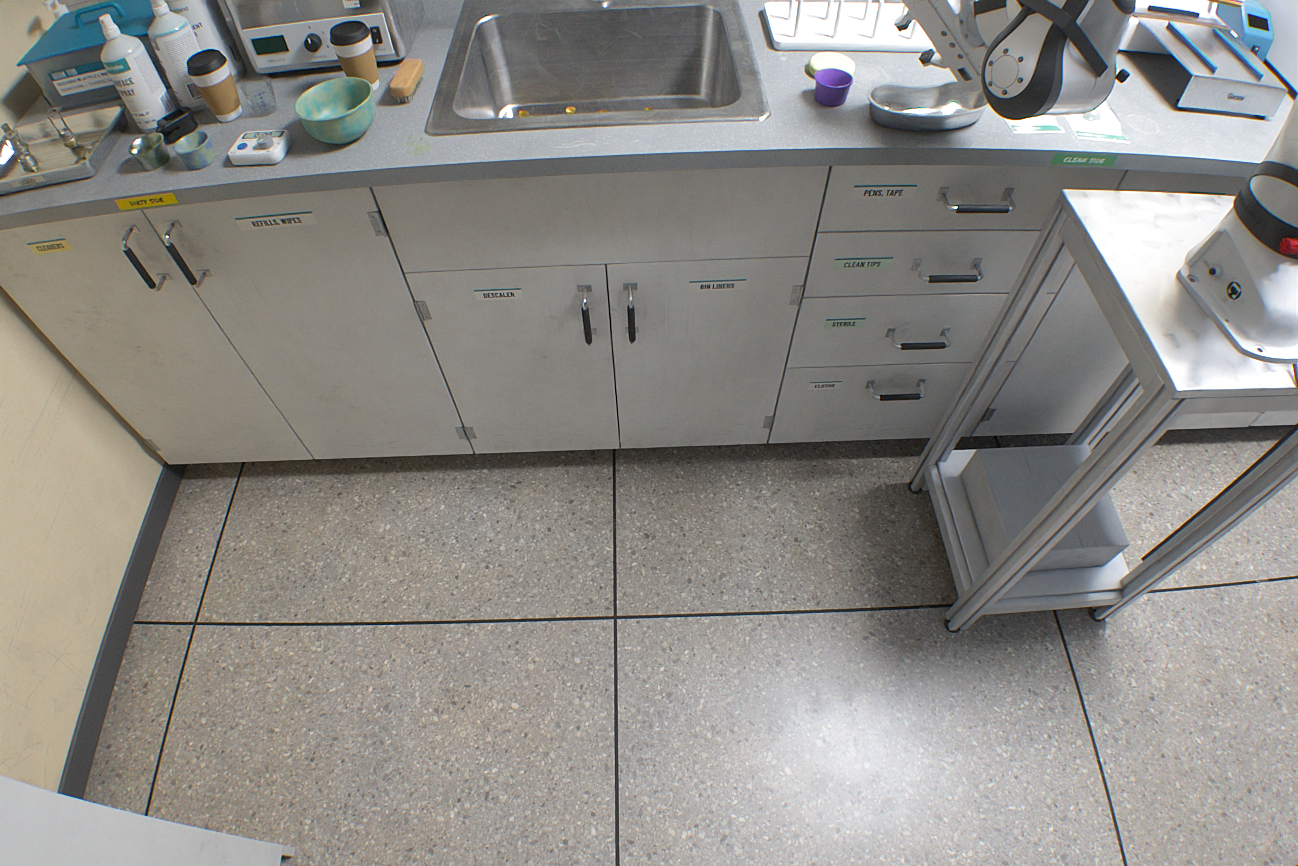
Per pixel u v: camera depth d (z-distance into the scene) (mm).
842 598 1556
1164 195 994
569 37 1311
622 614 1554
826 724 1408
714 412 1574
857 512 1673
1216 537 1145
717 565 1611
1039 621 1503
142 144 1051
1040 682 1429
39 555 1309
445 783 1371
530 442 1661
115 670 1497
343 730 1433
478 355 1400
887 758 1364
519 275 1227
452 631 1547
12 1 1158
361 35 1050
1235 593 1506
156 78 1070
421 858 1293
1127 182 1061
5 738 1173
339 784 1372
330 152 1040
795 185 1082
